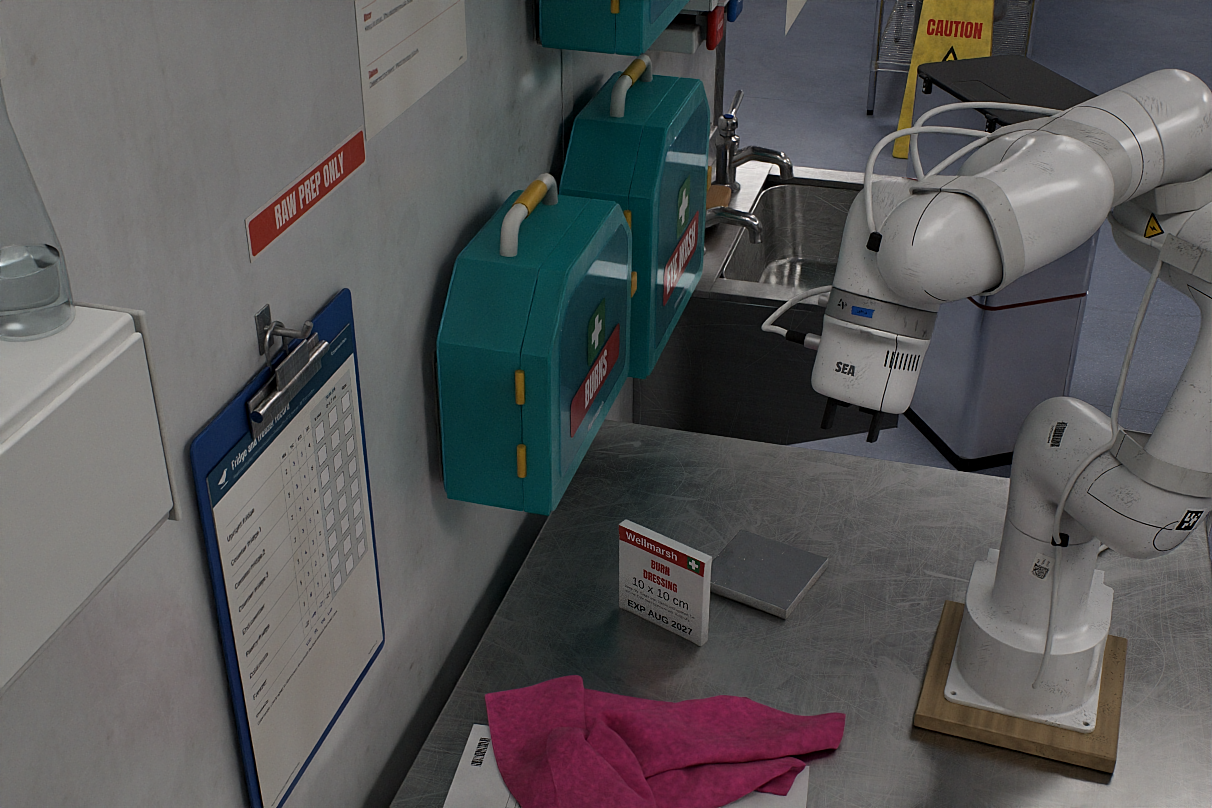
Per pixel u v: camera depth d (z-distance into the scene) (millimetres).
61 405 587
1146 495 1082
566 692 1316
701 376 2014
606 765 1200
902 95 5474
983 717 1281
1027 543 1223
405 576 1281
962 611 1408
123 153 778
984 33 4747
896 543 1533
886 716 1308
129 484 644
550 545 1530
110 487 629
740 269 2138
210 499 903
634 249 1628
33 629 589
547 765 1218
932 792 1229
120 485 637
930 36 4793
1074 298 3106
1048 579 1228
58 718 793
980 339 3096
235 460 926
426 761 1260
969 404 3180
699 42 1803
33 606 587
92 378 605
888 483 1631
